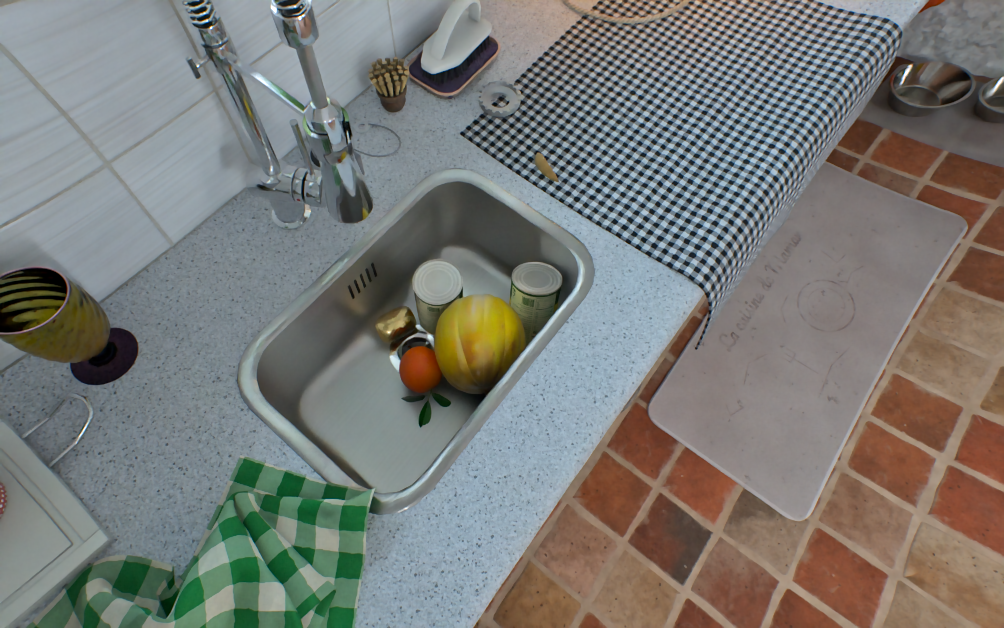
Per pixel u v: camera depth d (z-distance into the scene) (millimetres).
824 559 1486
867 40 987
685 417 1642
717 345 1743
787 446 1606
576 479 1571
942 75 2165
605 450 1607
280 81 812
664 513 1531
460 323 790
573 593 1447
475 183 873
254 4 721
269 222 840
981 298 1820
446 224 952
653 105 938
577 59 986
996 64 2178
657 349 751
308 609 603
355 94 945
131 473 680
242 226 837
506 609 1430
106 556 641
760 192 854
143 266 801
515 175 880
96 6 600
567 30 1018
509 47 1006
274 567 615
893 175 2033
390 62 897
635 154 892
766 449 1602
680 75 967
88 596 592
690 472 1579
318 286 790
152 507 662
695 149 896
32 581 623
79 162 661
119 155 691
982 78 2203
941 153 2069
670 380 1692
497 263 974
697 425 1632
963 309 1802
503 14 1044
